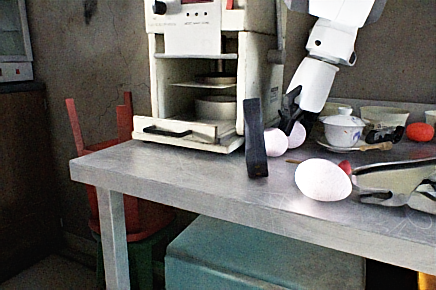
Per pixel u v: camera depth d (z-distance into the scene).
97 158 0.626
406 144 0.747
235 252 0.660
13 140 1.436
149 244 1.057
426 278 0.589
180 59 0.831
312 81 0.629
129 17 1.220
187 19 0.667
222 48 0.788
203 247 0.676
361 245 0.390
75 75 1.429
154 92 0.765
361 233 0.386
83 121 1.477
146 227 1.068
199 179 0.526
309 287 0.563
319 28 0.626
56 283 1.492
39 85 1.507
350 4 0.520
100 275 1.158
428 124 0.736
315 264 0.625
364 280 0.587
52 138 1.613
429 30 0.806
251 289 0.576
